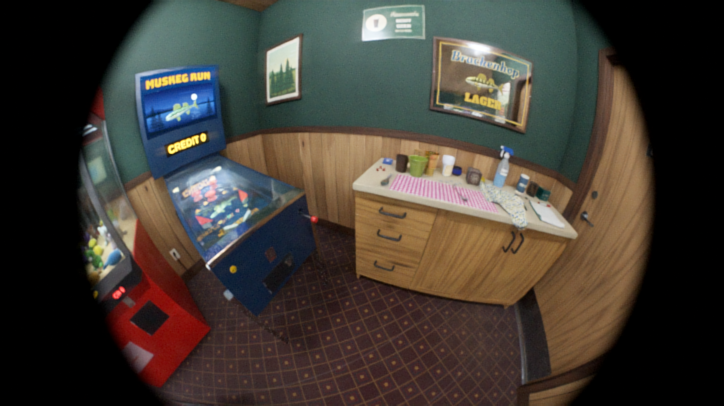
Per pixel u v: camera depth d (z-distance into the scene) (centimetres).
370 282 129.1
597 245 27.5
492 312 90.2
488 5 39.4
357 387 55.3
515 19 36.0
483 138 89.7
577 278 36.2
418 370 63.5
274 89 129.1
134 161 37.6
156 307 27.1
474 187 85.8
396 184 83.6
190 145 74.8
